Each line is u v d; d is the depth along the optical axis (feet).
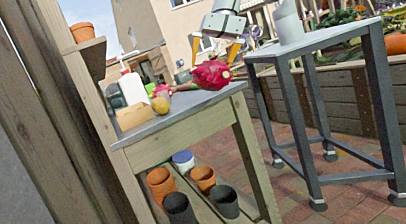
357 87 3.622
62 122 1.315
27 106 0.873
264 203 2.239
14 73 0.889
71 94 2.139
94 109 1.651
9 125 0.663
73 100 2.100
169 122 1.824
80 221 0.900
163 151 1.892
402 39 3.251
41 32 1.977
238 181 4.020
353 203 2.708
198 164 4.066
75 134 1.528
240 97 2.014
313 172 2.621
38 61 1.384
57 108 1.342
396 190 2.386
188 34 24.971
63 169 0.970
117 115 2.373
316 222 2.660
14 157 0.493
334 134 4.237
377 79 2.129
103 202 1.471
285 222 2.829
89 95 1.632
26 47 1.245
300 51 2.277
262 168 2.160
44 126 0.968
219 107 2.013
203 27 1.452
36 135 0.835
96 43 1.609
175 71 24.350
